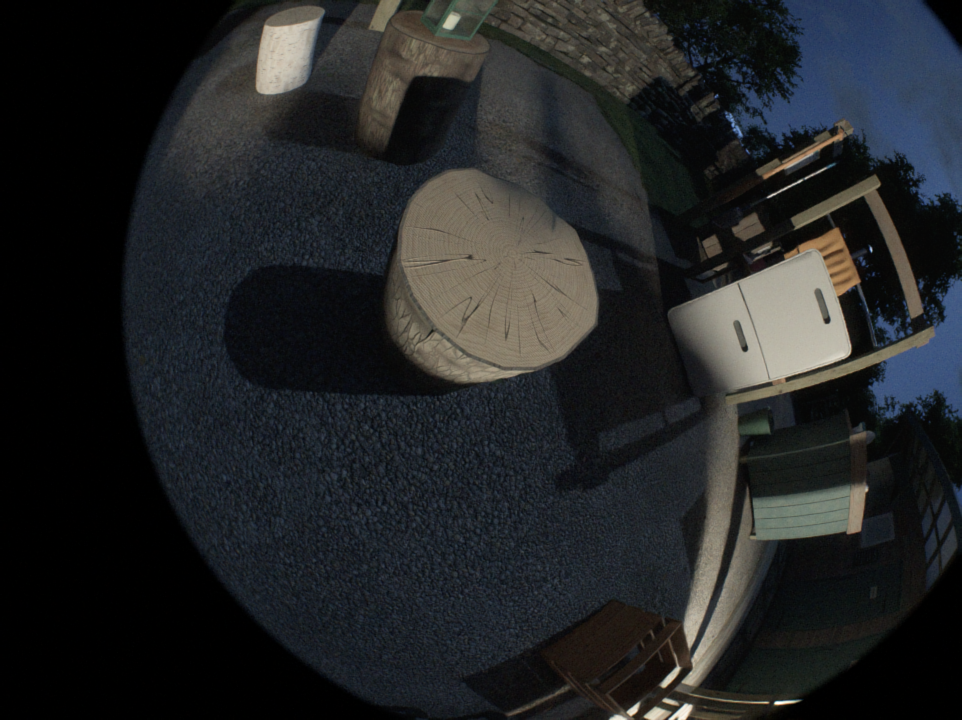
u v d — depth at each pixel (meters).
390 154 0.668
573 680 0.241
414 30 0.378
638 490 0.900
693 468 1.185
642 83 2.789
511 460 0.657
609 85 2.702
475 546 0.482
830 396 4.117
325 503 0.308
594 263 1.220
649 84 2.807
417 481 0.479
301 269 0.445
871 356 0.998
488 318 0.288
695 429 1.313
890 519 1.335
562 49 2.110
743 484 1.538
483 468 0.598
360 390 0.476
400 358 0.398
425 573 0.366
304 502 0.272
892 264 6.664
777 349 1.065
